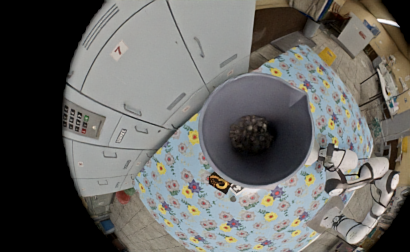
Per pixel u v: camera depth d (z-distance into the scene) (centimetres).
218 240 34.6
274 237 35.9
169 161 46.5
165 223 34.2
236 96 35.9
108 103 16.3
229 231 37.5
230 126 47.7
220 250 31.4
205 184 44.9
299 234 35.3
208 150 24.4
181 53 33.2
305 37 178.4
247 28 45.5
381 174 13.2
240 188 45.1
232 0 24.7
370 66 210.1
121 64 14.7
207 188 44.4
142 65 22.7
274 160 35.5
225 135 44.6
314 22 133.7
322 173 46.9
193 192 43.3
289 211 41.4
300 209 41.5
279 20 116.5
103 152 17.9
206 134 26.4
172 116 58.6
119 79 17.0
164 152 47.5
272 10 89.6
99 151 15.2
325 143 51.4
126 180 44.8
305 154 24.0
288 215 40.7
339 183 24.7
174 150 48.2
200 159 47.9
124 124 28.7
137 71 22.3
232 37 45.3
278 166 29.7
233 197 40.3
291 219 39.7
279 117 42.0
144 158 57.4
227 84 27.9
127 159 39.4
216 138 33.7
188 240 32.0
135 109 31.1
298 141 30.0
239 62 69.8
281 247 32.2
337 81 63.9
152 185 41.5
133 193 79.6
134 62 19.0
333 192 25.2
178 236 32.0
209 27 31.7
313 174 46.9
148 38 17.4
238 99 38.4
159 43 22.3
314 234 33.6
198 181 45.0
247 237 36.3
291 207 42.1
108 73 11.4
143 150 51.7
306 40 174.8
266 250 31.9
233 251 31.6
